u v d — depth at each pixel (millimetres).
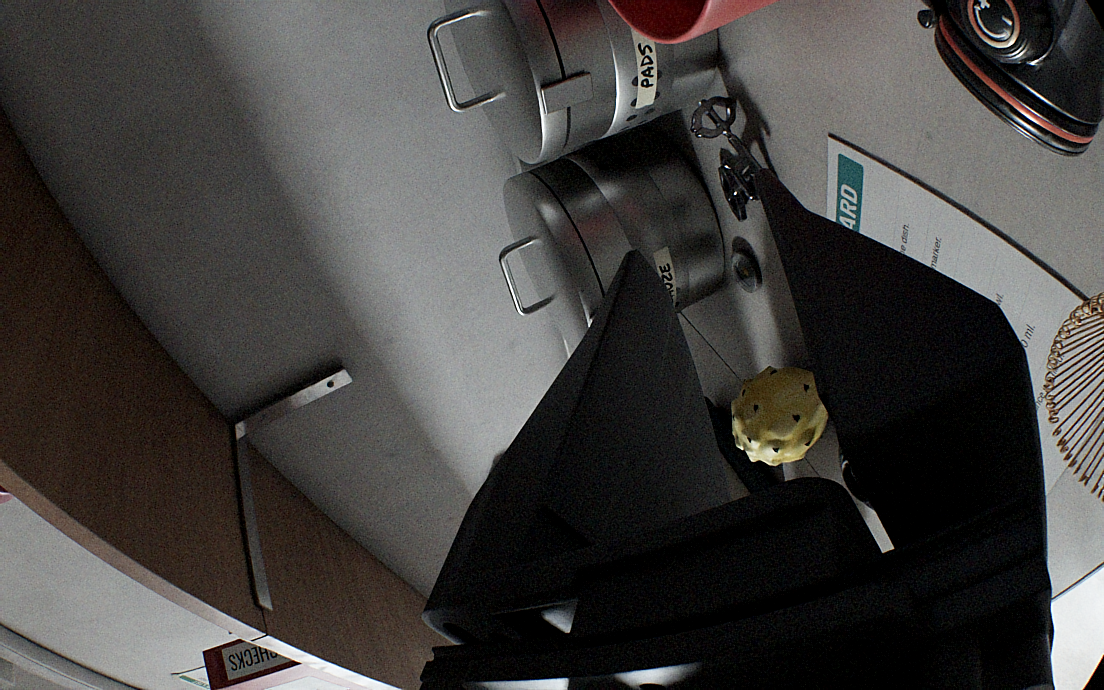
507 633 72
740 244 438
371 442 773
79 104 343
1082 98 90
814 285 67
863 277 60
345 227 556
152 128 397
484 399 812
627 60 314
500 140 565
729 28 312
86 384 356
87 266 412
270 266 544
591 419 90
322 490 796
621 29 300
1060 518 192
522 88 320
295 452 725
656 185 442
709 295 517
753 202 392
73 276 382
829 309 62
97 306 413
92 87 341
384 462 812
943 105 193
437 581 79
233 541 499
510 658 56
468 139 550
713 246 458
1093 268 143
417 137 526
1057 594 197
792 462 507
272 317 583
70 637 775
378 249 589
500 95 361
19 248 302
